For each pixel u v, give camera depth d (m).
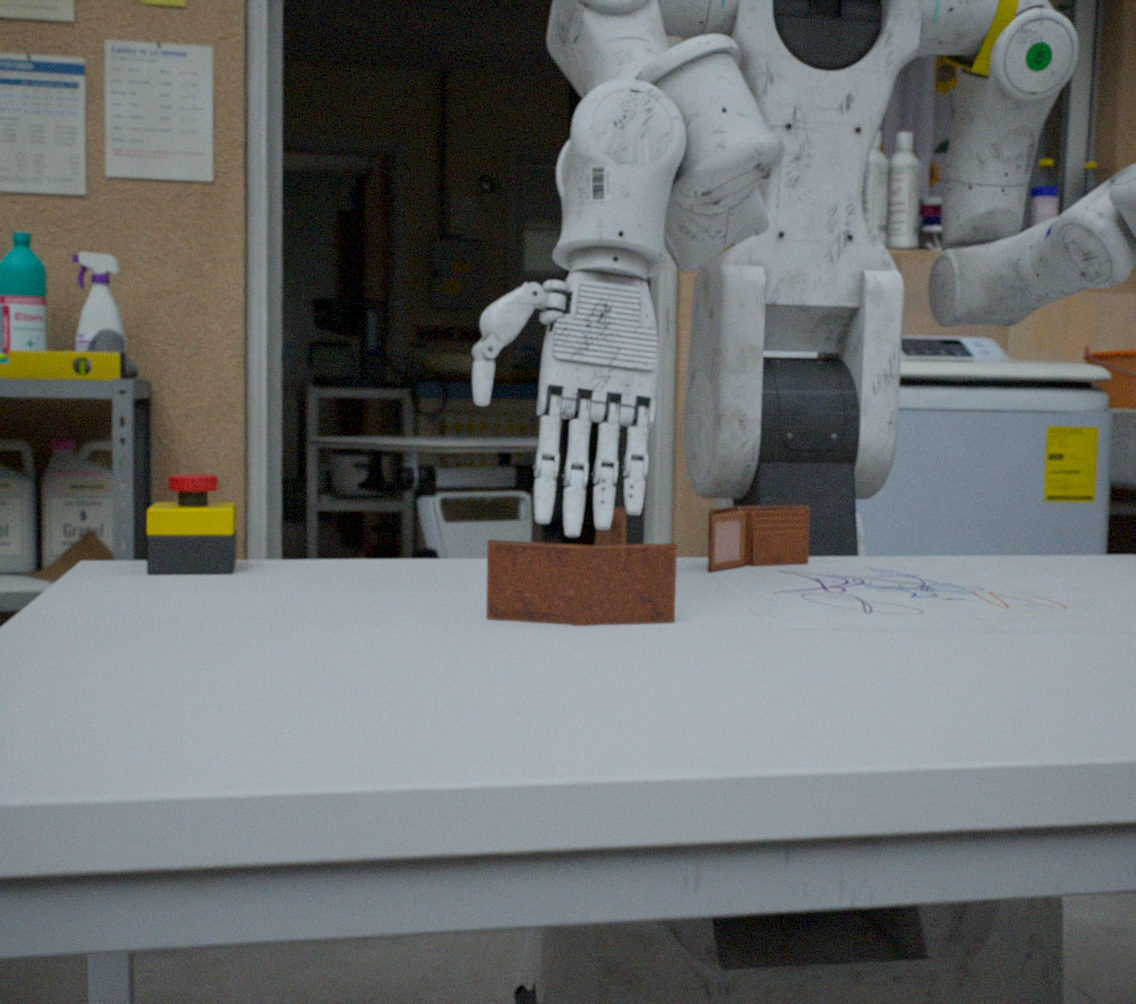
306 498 5.161
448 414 4.862
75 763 0.566
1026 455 2.585
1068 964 2.230
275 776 0.552
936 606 1.043
